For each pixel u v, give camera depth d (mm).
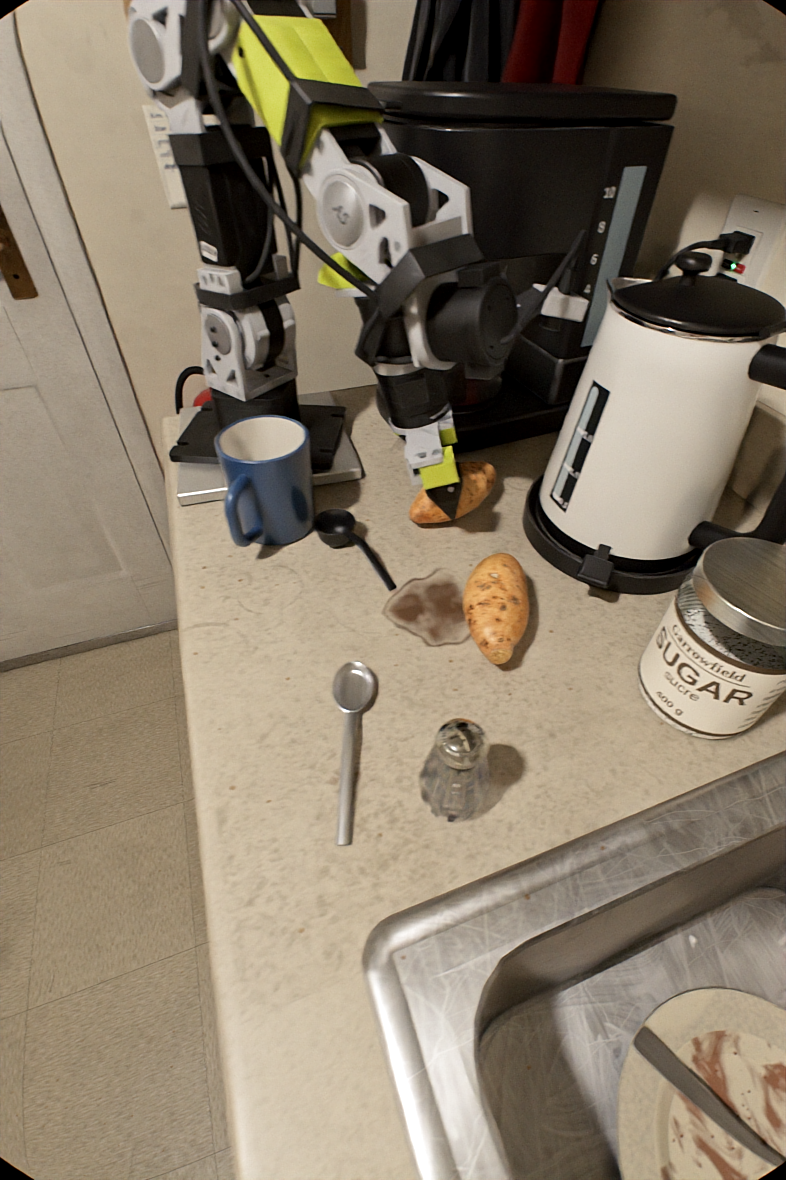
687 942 435
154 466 1235
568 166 454
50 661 1527
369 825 332
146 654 1548
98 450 1181
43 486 1196
